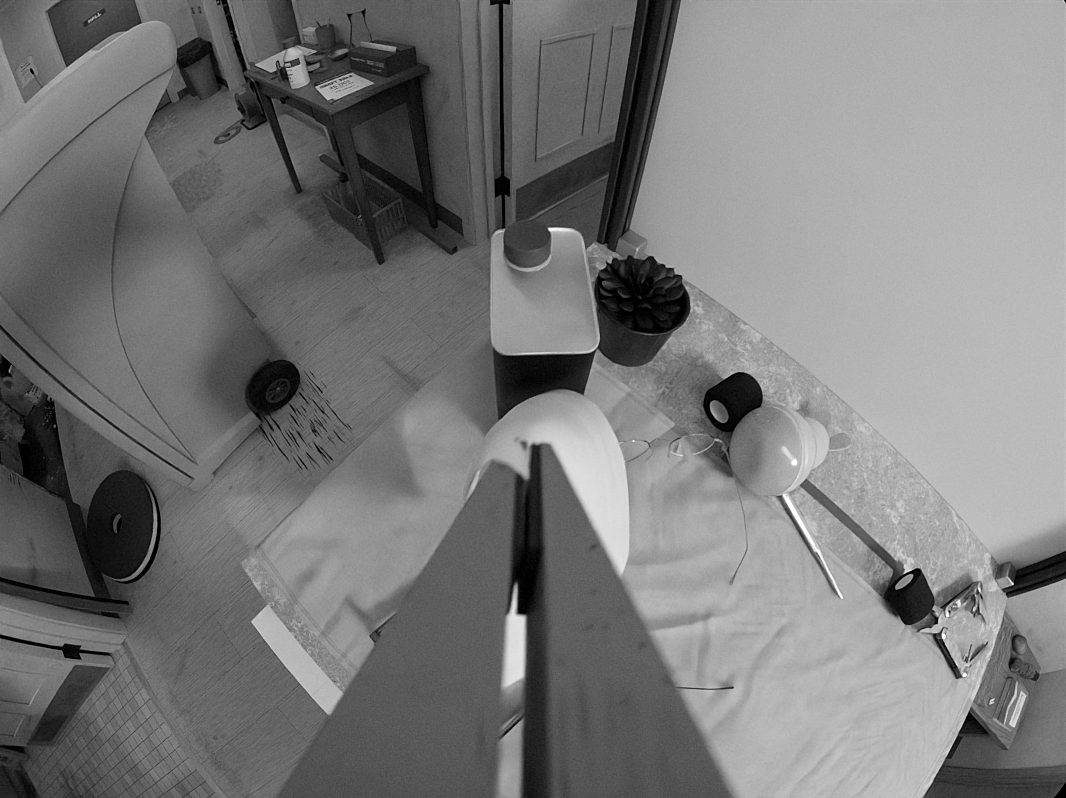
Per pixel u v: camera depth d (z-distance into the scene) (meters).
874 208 0.302
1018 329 0.231
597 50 1.340
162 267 0.810
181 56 2.422
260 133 2.385
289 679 1.043
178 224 0.786
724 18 0.273
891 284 0.335
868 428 0.460
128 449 0.930
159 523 1.217
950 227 0.248
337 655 0.343
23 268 0.452
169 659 1.003
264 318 1.638
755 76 0.299
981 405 0.307
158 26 0.415
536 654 0.056
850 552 0.390
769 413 0.379
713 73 0.326
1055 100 0.082
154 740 0.831
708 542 0.401
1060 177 0.119
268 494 1.312
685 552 0.397
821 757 0.283
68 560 0.935
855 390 0.451
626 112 0.398
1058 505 0.238
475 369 0.482
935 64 0.164
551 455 0.092
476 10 0.967
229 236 1.883
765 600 0.372
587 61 1.357
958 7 0.108
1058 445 0.223
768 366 0.496
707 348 0.504
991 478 0.329
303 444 1.399
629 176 0.460
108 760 0.708
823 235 0.365
